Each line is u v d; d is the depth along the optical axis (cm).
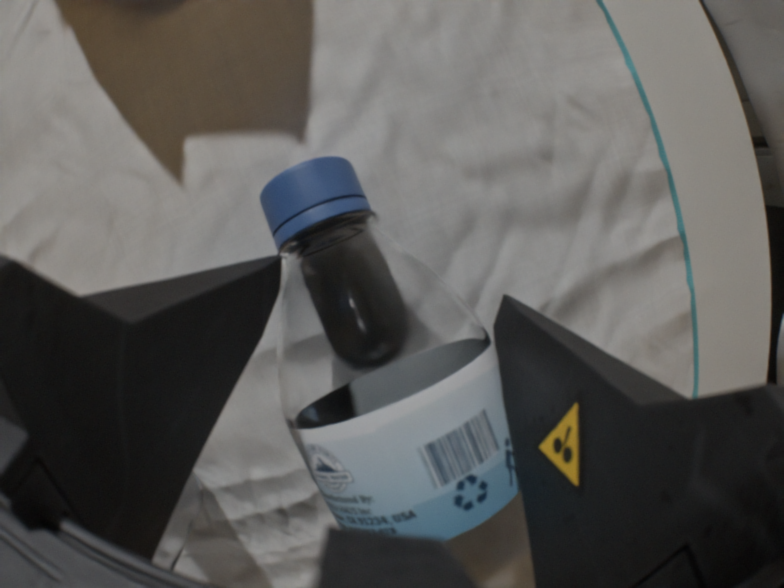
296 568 16.4
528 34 11.2
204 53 10.9
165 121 11.4
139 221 12.2
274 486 14.9
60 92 10.5
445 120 11.9
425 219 12.7
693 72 11.5
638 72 11.6
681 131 12.2
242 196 12.2
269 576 16.5
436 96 11.7
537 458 6.9
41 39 9.6
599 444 5.2
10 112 10.3
